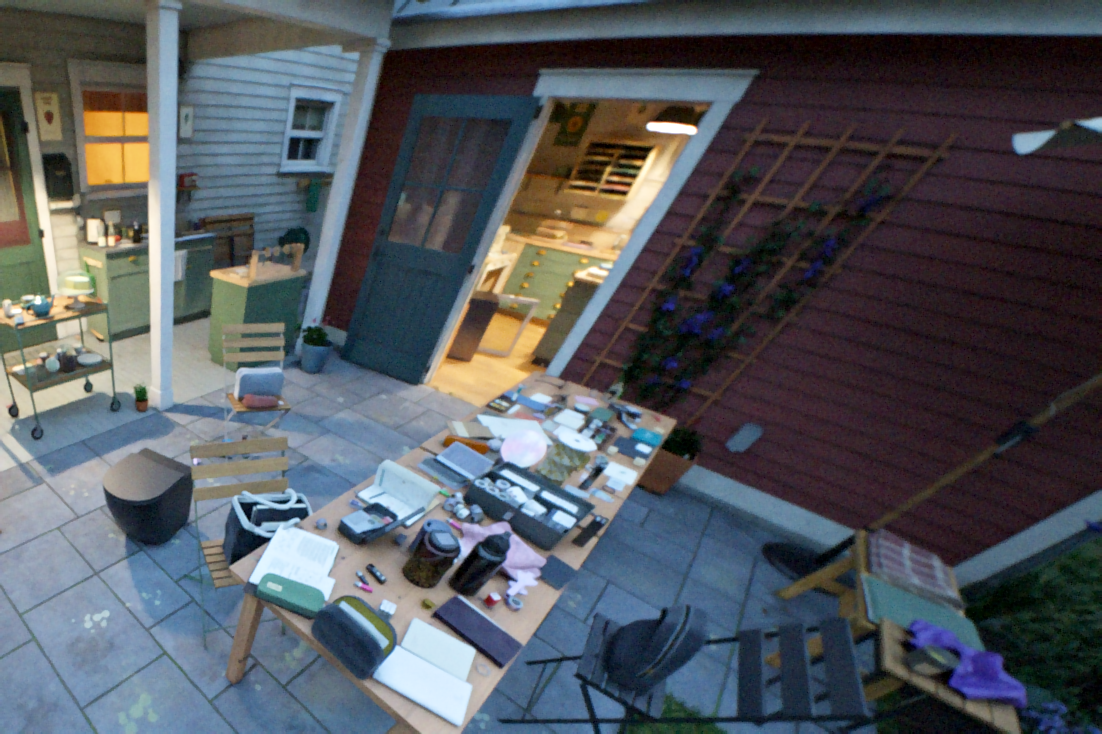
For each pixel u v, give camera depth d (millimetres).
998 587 1825
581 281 3810
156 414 3520
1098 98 1312
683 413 2705
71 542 2472
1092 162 1372
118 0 2809
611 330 2812
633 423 2064
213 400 3698
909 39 1560
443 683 1057
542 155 4992
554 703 1789
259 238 5593
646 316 2646
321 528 1479
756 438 2482
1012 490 1820
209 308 5154
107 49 3417
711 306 2365
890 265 1854
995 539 1911
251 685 1861
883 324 1944
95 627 2067
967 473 1911
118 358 4334
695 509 2739
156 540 2393
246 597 1445
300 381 3992
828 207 1914
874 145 1737
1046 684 1710
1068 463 1670
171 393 3503
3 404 3642
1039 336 1614
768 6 1707
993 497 1871
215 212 4975
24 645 1999
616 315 2758
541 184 5126
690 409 2667
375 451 3164
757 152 2020
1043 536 1785
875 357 2004
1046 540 1782
